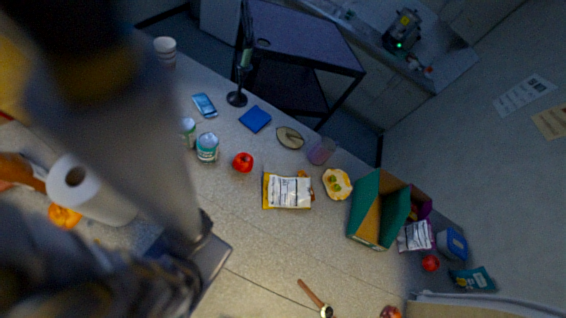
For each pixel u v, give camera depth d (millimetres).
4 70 358
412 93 1923
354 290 584
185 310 242
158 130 59
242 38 1274
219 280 480
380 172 705
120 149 50
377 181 657
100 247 134
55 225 100
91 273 94
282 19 1013
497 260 685
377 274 638
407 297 630
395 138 2136
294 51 877
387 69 1860
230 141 695
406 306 611
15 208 83
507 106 973
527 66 929
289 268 556
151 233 475
